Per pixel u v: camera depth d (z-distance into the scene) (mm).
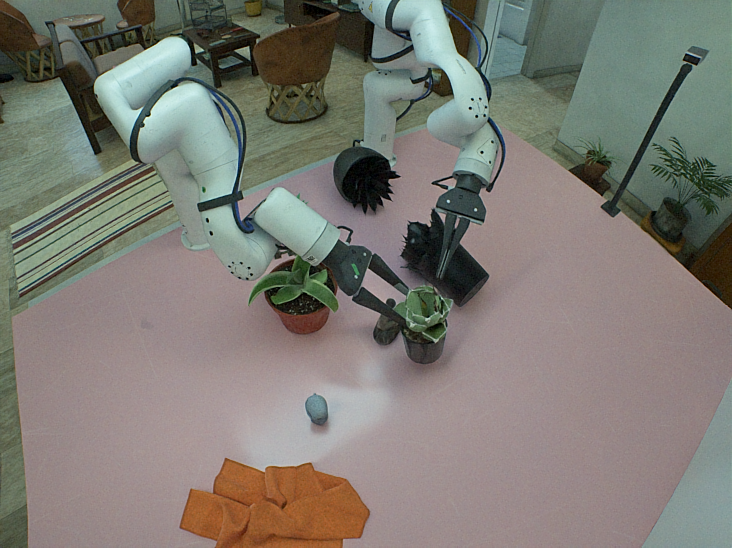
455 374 812
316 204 1111
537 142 3099
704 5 1683
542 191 1220
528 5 4465
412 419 748
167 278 924
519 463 695
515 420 751
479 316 905
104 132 3008
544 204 1178
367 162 1041
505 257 1025
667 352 858
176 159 775
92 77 2541
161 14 4711
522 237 1077
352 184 1070
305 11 4227
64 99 3544
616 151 2568
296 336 849
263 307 890
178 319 855
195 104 499
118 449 654
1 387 1523
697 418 742
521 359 839
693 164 1955
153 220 2292
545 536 602
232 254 604
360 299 670
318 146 2829
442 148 1328
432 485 669
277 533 583
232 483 632
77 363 757
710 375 815
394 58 924
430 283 958
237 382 774
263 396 760
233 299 898
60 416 675
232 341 831
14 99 3557
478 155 724
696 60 742
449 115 687
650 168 2382
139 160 502
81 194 2445
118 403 714
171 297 890
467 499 652
